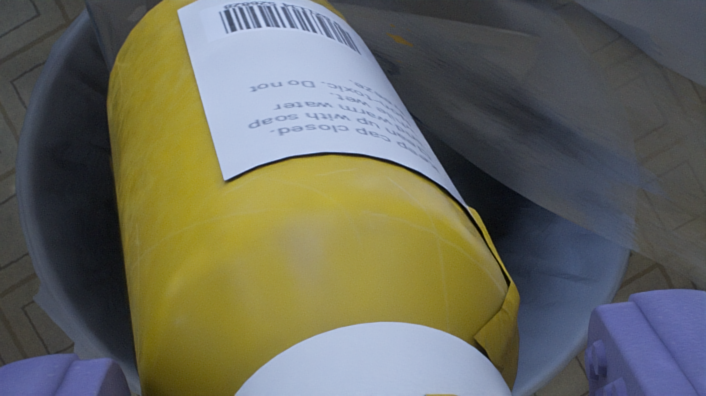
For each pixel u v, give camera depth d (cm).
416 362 10.0
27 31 95.5
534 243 83.5
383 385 9.7
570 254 76.2
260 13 15.2
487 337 11.5
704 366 9.6
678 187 101.8
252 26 14.8
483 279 11.7
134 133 14.4
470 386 9.9
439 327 11.1
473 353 10.6
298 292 10.9
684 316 10.5
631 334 10.4
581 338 68.8
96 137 82.0
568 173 77.6
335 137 12.3
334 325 10.7
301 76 13.6
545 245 80.8
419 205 11.6
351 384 9.7
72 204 73.1
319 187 11.4
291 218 11.1
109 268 78.3
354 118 12.8
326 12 16.1
